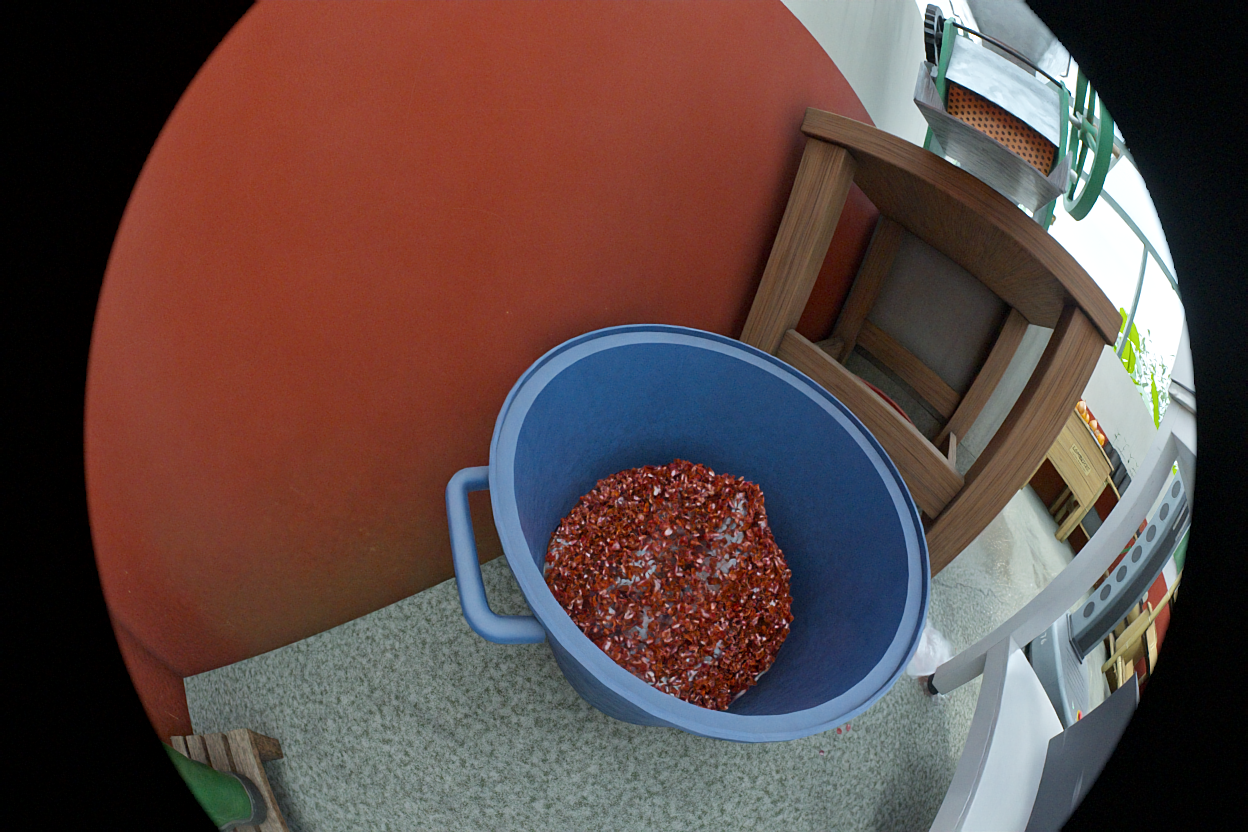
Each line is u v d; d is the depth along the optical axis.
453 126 0.158
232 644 0.179
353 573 0.321
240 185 0.067
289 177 0.097
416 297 0.224
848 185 0.345
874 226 0.693
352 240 0.161
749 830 0.271
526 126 0.191
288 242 0.123
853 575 0.308
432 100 0.135
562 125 0.206
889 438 0.389
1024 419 0.216
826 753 0.361
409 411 0.277
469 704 0.345
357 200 0.146
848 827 0.252
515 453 0.232
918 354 0.715
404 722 0.292
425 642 0.384
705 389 0.444
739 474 0.492
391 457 0.288
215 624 0.150
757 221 0.421
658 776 0.330
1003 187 0.253
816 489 0.401
